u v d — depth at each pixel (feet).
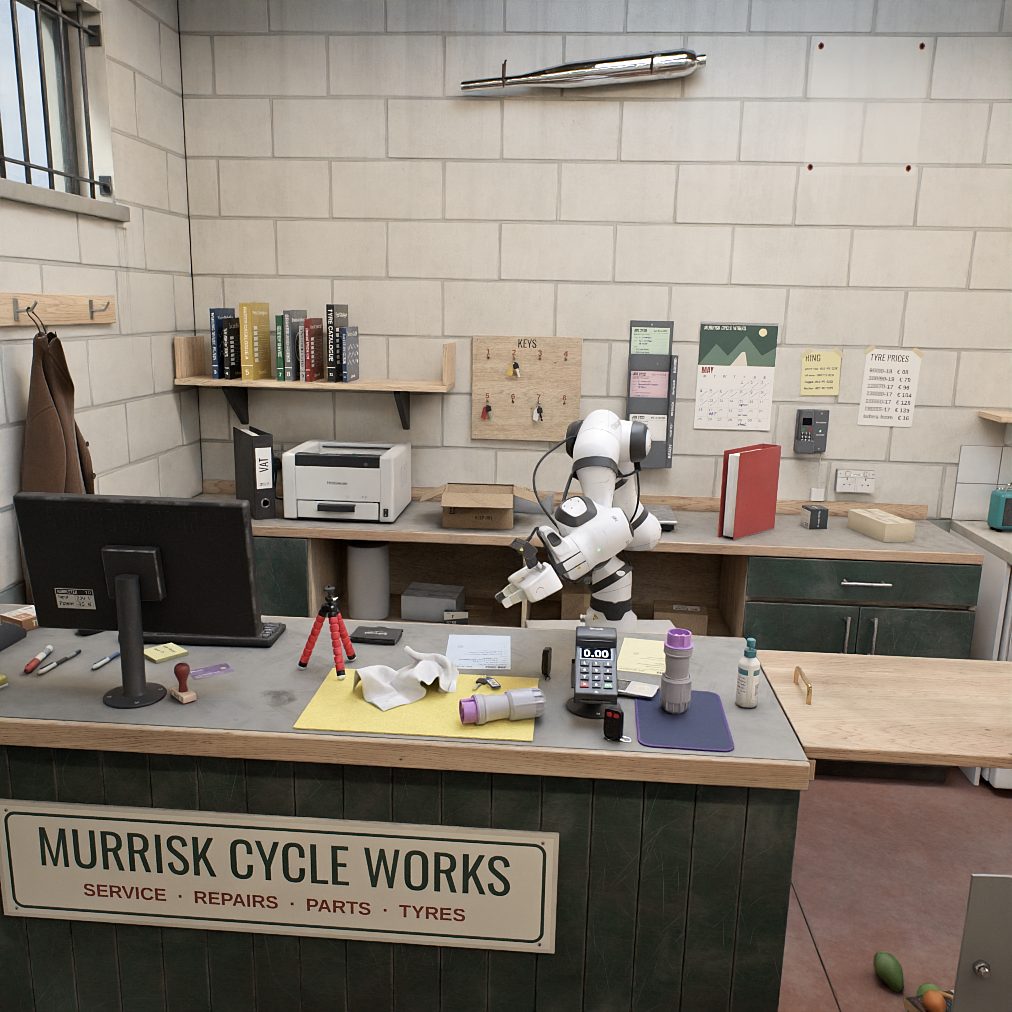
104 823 5.854
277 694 6.072
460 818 5.685
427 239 11.779
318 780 5.702
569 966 5.857
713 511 12.213
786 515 12.086
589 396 12.071
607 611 8.325
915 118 11.040
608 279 11.719
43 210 8.688
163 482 11.490
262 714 5.773
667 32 11.044
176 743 5.559
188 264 11.990
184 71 11.553
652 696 6.067
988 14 10.739
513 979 5.910
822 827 10.116
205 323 12.234
